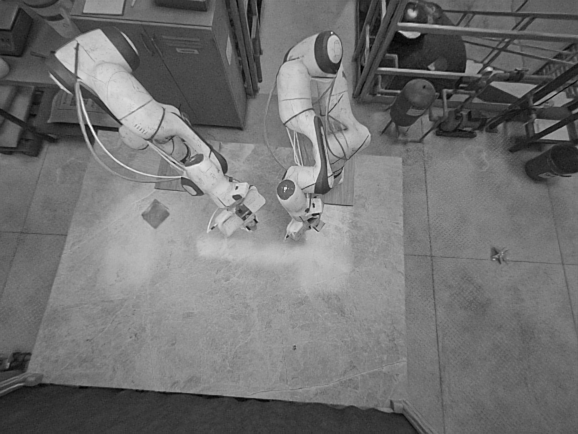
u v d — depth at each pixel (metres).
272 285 1.157
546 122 2.139
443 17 2.805
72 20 1.291
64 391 1.008
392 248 1.216
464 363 1.869
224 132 2.241
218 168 0.729
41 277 1.907
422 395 1.810
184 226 1.206
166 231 1.198
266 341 1.101
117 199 1.226
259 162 1.296
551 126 1.933
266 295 1.146
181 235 1.196
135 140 0.892
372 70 1.966
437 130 2.286
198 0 1.254
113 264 1.154
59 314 1.098
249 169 1.286
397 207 1.265
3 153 2.100
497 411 1.803
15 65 1.407
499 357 1.887
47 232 1.985
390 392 1.072
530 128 2.126
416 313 1.939
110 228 1.192
